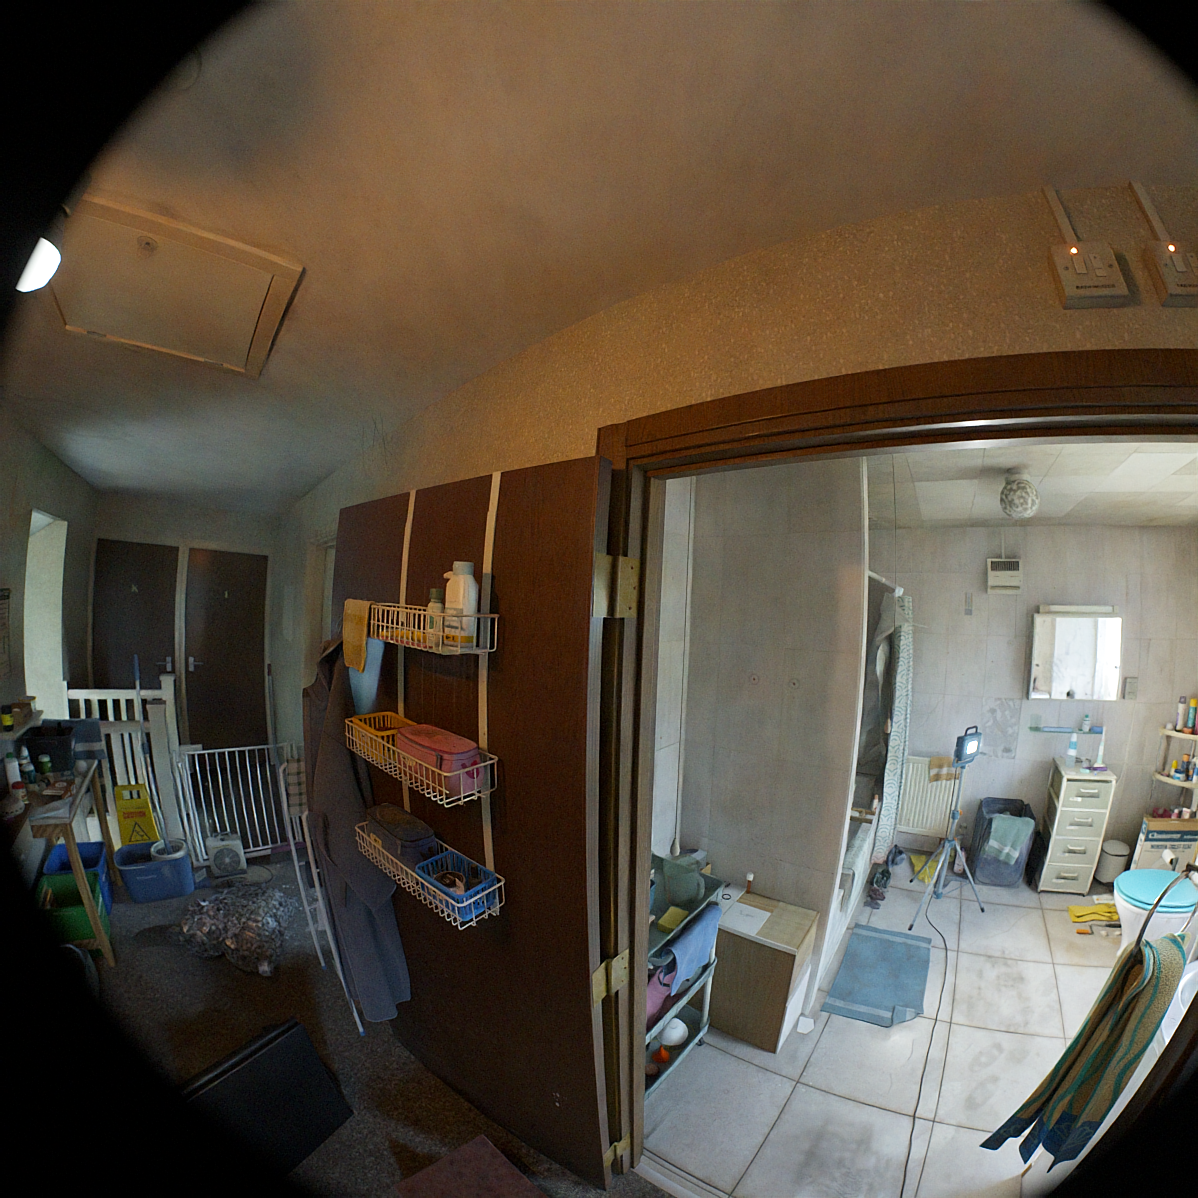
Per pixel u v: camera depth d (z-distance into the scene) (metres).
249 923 1.074
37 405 0.604
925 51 0.243
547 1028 0.665
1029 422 0.427
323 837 0.771
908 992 1.369
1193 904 0.914
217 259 0.460
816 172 0.457
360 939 0.785
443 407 1.199
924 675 2.801
